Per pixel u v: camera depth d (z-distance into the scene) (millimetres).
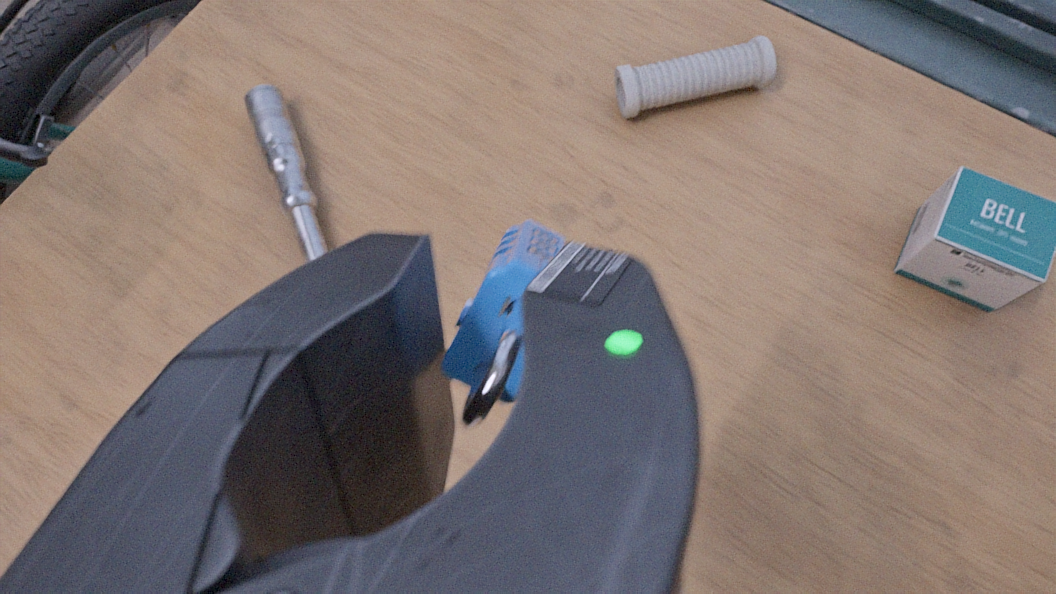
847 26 510
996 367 424
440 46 526
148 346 462
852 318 439
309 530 112
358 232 480
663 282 454
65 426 448
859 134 481
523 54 519
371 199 488
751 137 485
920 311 438
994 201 400
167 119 520
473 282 463
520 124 500
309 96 519
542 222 474
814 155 478
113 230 492
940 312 437
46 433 447
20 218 500
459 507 79
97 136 519
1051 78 486
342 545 90
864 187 468
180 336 463
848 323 438
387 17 538
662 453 84
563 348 102
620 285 120
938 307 438
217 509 80
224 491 83
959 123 479
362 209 485
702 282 453
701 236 463
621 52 515
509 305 148
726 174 477
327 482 117
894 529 398
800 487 408
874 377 426
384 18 538
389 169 494
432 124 504
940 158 471
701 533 403
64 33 626
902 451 411
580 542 75
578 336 105
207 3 554
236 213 490
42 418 450
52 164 513
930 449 411
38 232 495
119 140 517
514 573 73
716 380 432
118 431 89
